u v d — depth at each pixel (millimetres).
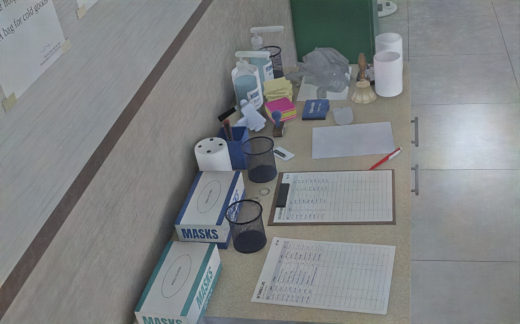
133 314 1379
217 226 1483
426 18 4284
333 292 1353
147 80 1467
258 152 1766
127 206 1359
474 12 4258
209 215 1514
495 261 2341
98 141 1234
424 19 4275
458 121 3167
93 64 1215
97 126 1231
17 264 970
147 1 1466
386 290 1334
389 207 1554
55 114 1083
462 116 3200
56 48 1083
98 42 1234
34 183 1019
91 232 1203
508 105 3222
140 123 1428
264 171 1762
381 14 4406
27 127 1001
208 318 1261
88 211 1193
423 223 2579
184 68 1706
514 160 2832
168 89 1593
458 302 2207
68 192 1123
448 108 3283
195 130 1790
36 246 1022
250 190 1707
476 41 3885
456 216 2583
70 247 1127
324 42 3252
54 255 1075
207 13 1900
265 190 1697
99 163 1238
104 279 1251
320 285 1377
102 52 1251
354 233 1502
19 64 978
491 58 3672
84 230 1177
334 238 1498
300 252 1474
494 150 2918
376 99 2009
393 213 1536
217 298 1393
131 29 1382
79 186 1161
